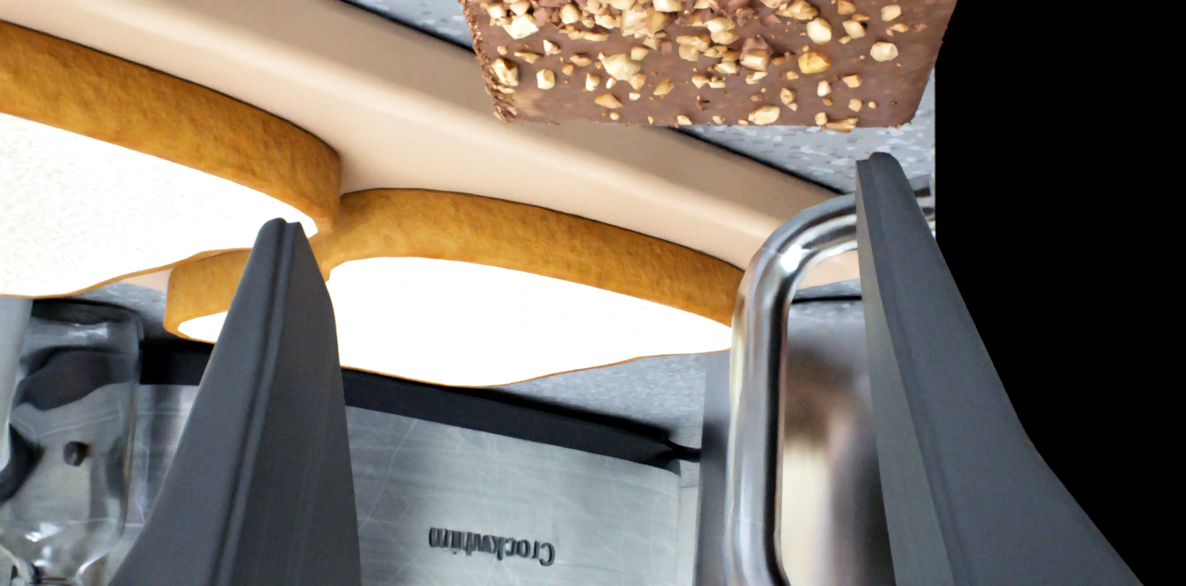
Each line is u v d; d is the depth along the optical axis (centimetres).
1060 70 22.0
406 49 27.1
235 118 26.5
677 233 33.6
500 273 32.0
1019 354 21.8
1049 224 21.7
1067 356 21.1
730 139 32.7
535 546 59.8
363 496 54.4
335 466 13.1
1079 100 21.7
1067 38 22.0
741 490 25.8
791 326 44.4
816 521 42.5
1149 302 20.4
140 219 29.1
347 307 35.3
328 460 12.9
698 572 45.3
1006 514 10.1
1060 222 21.5
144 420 51.7
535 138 29.0
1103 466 20.7
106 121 24.7
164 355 52.2
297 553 12.0
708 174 32.3
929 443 10.6
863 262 12.6
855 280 43.2
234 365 11.8
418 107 27.3
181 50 24.7
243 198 27.6
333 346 13.4
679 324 35.8
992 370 10.9
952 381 10.8
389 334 37.8
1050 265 21.5
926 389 10.8
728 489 26.0
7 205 28.5
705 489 45.7
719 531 44.4
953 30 24.4
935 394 10.7
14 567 54.1
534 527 59.9
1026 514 10.1
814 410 43.4
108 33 24.2
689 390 59.2
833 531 42.3
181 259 31.7
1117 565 9.8
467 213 31.2
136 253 31.4
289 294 12.3
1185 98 20.8
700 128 32.1
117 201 28.0
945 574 10.2
